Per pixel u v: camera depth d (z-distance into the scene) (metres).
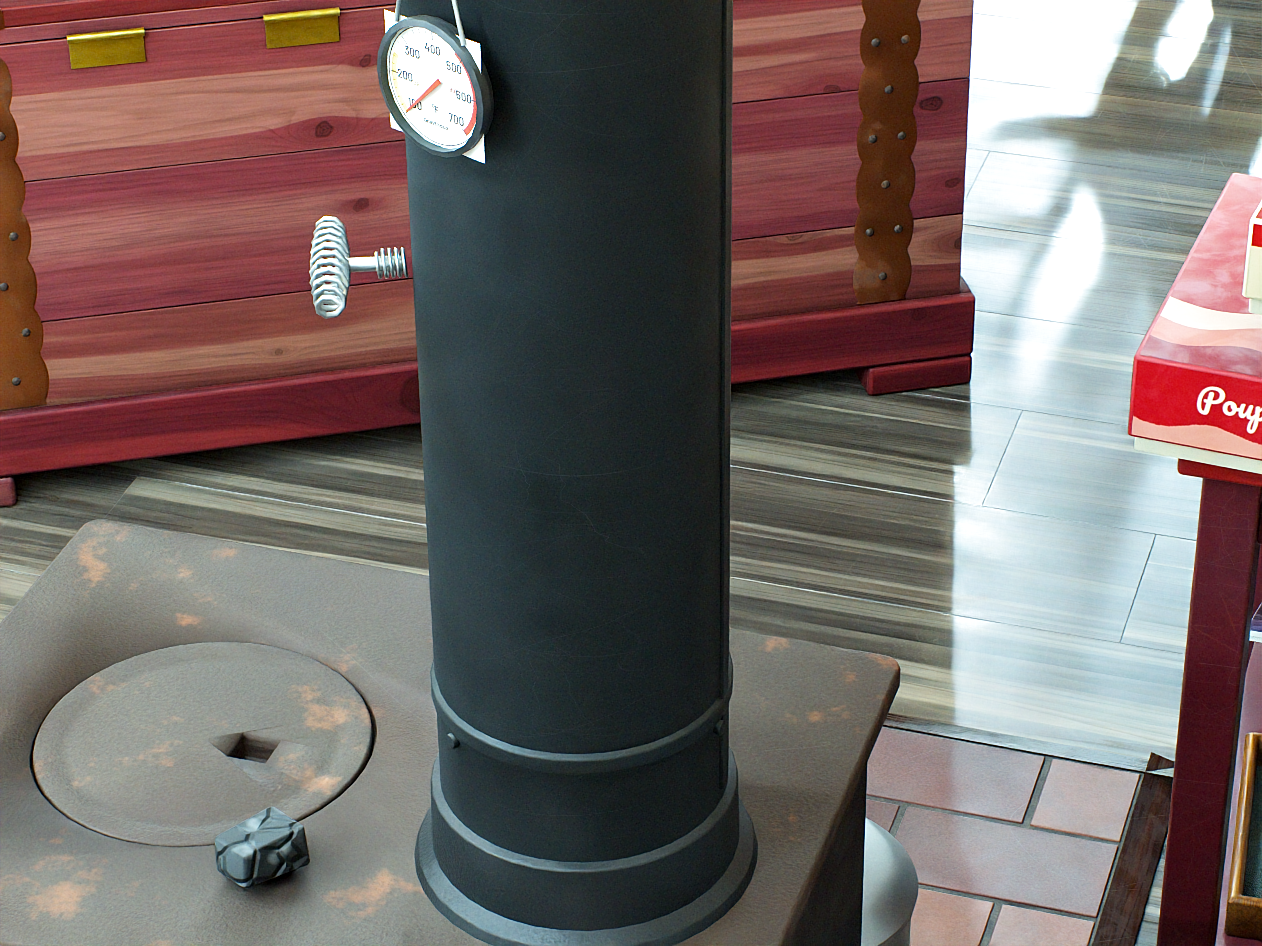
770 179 3.170
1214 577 2.095
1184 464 2.041
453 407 1.511
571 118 1.404
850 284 3.254
